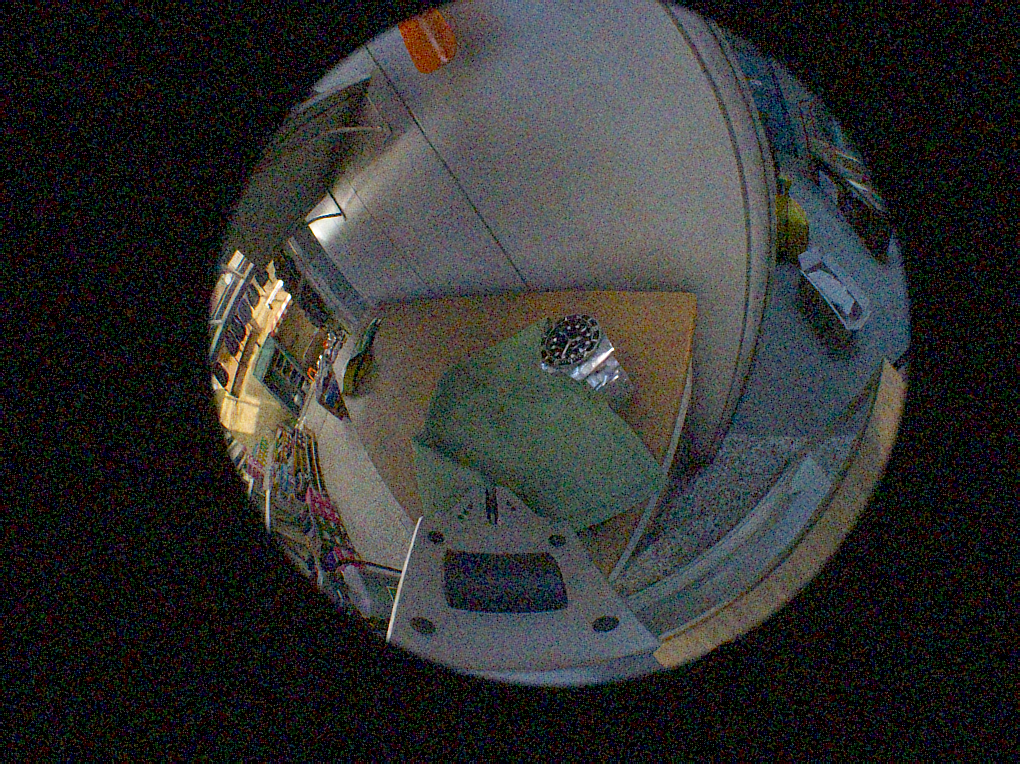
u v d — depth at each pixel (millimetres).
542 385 209
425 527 63
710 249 174
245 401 1988
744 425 690
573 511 126
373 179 243
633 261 224
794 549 78
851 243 656
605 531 118
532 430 183
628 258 224
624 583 499
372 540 879
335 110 81
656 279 229
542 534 73
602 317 232
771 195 104
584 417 175
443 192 237
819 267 749
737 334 229
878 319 372
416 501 180
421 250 355
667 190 153
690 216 161
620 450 149
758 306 188
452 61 87
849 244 669
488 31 58
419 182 232
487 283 357
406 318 466
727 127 87
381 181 244
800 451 406
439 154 190
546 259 270
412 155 196
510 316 295
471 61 89
